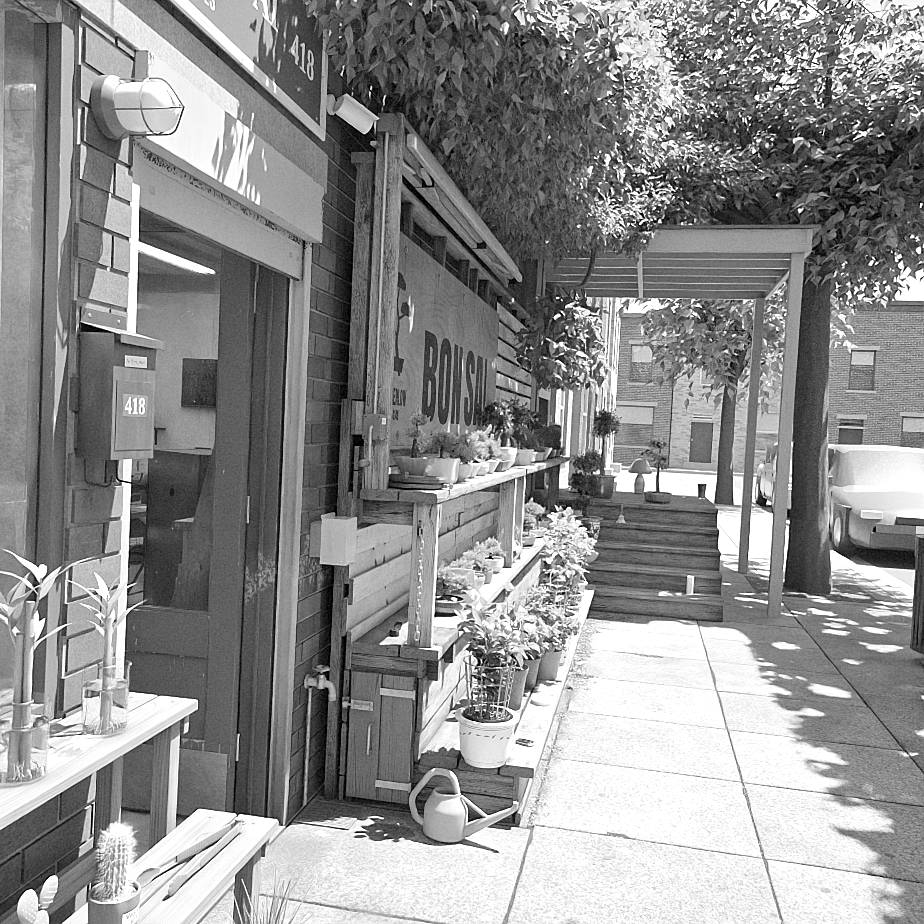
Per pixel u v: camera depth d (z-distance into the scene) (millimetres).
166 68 2006
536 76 3192
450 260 4989
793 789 3605
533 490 7547
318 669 3117
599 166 5238
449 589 3810
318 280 3050
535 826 3134
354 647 3232
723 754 3945
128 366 1837
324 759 3390
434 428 4226
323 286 3099
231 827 1808
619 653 5647
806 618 7101
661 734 4162
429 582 3190
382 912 2545
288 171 2681
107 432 1795
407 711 3178
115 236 1914
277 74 2591
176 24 2089
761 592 8184
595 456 8611
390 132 3120
